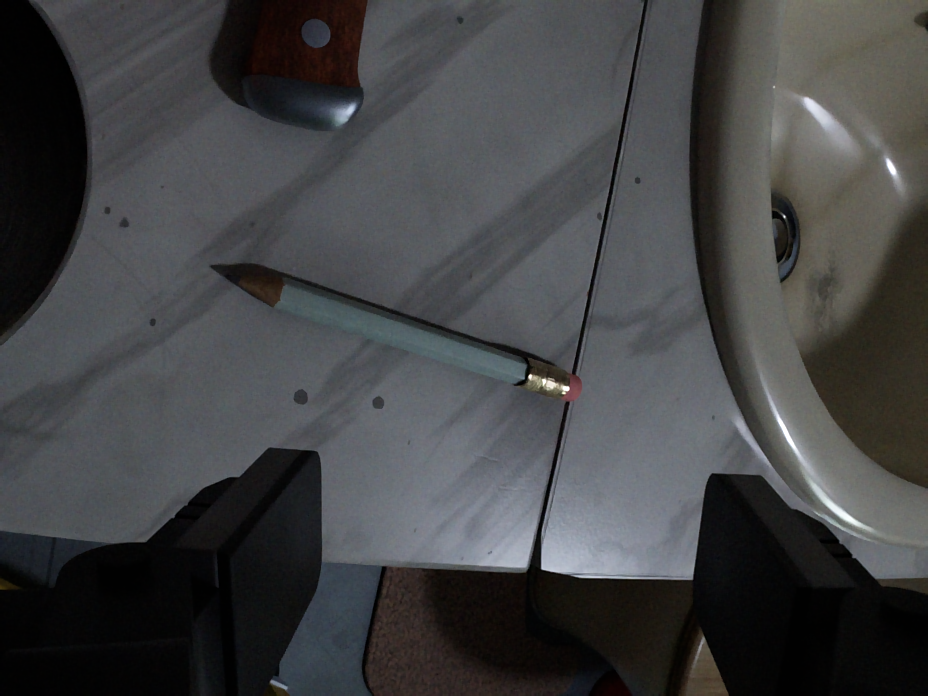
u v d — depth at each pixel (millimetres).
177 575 67
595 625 1187
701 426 273
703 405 273
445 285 209
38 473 156
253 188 178
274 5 169
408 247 202
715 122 256
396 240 200
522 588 1334
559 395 224
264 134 178
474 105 210
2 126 93
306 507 104
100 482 164
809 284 553
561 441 237
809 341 557
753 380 276
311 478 106
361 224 194
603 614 1167
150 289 167
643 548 262
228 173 175
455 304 212
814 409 296
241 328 179
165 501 172
